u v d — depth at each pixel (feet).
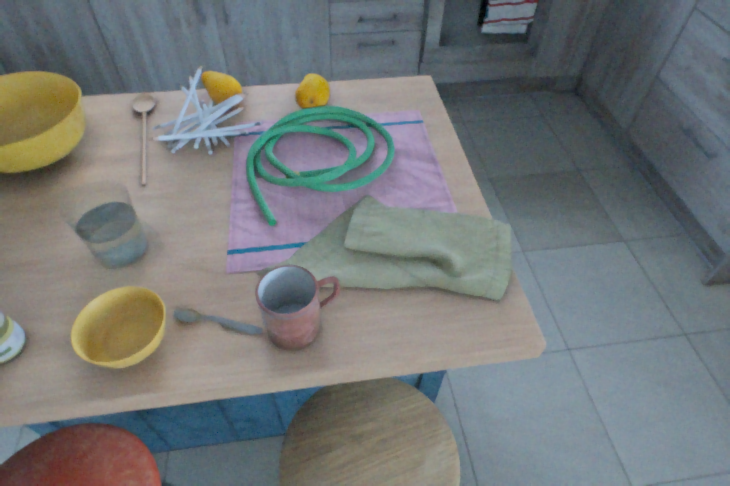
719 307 5.901
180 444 4.306
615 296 5.977
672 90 6.381
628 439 4.840
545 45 7.906
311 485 2.589
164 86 7.486
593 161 7.670
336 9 6.958
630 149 7.630
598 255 6.405
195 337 2.206
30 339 2.182
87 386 2.044
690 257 6.413
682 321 5.758
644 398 5.124
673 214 6.860
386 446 2.729
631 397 5.128
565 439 4.826
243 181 2.891
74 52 6.886
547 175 7.428
